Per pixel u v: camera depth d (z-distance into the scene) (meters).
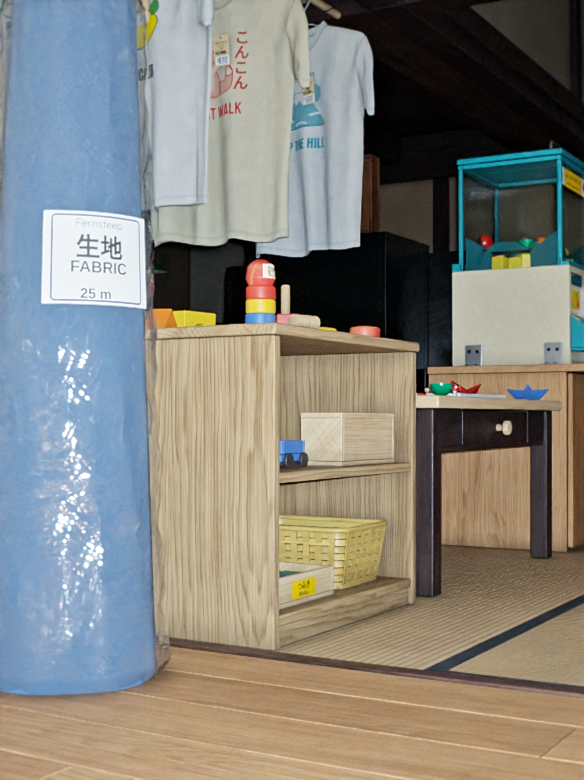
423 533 2.245
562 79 5.358
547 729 1.278
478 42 4.317
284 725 1.297
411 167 7.986
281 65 3.041
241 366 1.754
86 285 1.450
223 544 1.763
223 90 3.079
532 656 1.678
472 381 3.137
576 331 3.029
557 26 5.305
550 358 3.052
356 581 2.058
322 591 1.914
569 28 5.473
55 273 1.443
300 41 3.004
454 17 4.067
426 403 2.226
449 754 1.184
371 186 4.223
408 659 1.659
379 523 2.109
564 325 3.038
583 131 5.551
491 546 3.097
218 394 1.774
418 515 2.251
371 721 1.315
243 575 1.744
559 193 3.053
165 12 2.746
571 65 5.470
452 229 7.874
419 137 7.959
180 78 2.736
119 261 1.476
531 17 4.977
